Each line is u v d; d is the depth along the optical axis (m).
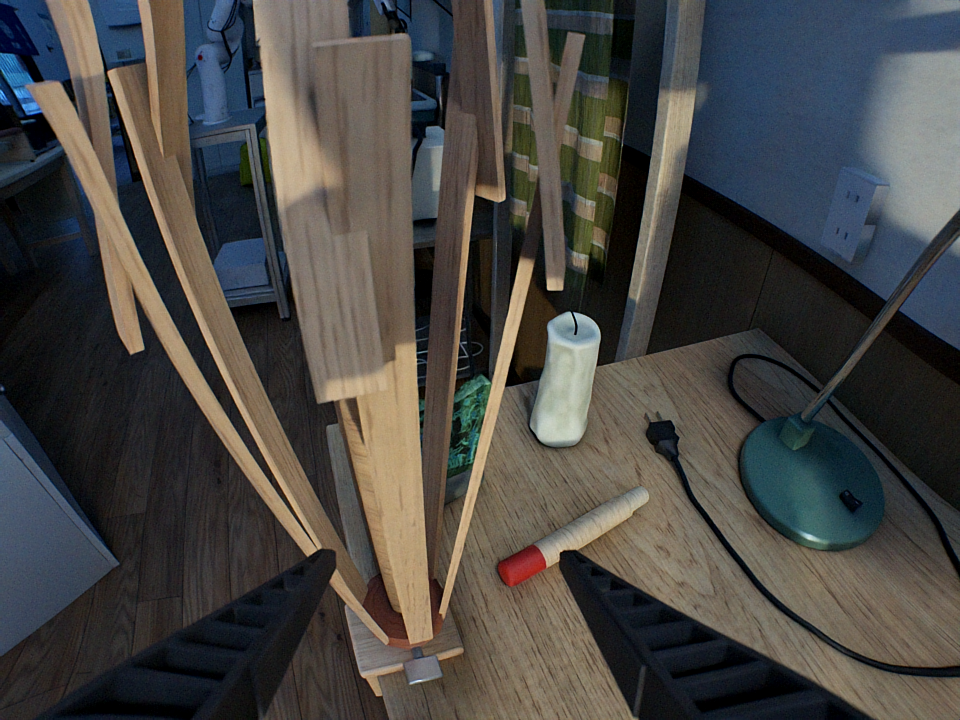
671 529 0.382
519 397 0.509
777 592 0.325
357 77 0.066
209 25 1.410
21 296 2.277
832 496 0.372
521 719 0.266
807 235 0.529
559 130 0.116
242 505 1.310
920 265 0.271
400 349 0.106
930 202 0.367
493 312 1.285
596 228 0.807
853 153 0.433
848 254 0.449
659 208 0.598
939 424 0.393
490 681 0.287
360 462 0.198
